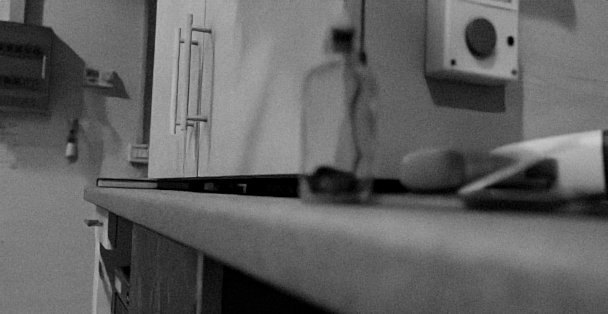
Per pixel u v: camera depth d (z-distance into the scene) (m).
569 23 0.561
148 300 0.827
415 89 0.483
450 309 0.156
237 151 0.688
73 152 2.607
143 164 2.794
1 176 2.537
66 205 2.644
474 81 0.494
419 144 0.483
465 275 0.152
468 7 0.471
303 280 0.244
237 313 0.567
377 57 0.469
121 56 2.768
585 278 0.119
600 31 0.579
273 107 0.586
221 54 0.779
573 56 0.562
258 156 0.619
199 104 0.877
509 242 0.142
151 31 2.832
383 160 0.468
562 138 0.432
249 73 0.663
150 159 1.262
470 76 0.474
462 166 0.341
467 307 0.150
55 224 2.622
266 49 0.615
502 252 0.142
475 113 0.509
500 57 0.483
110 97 2.741
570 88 0.559
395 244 0.183
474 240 0.153
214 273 0.557
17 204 2.560
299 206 0.273
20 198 2.566
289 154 0.540
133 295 0.961
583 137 0.423
